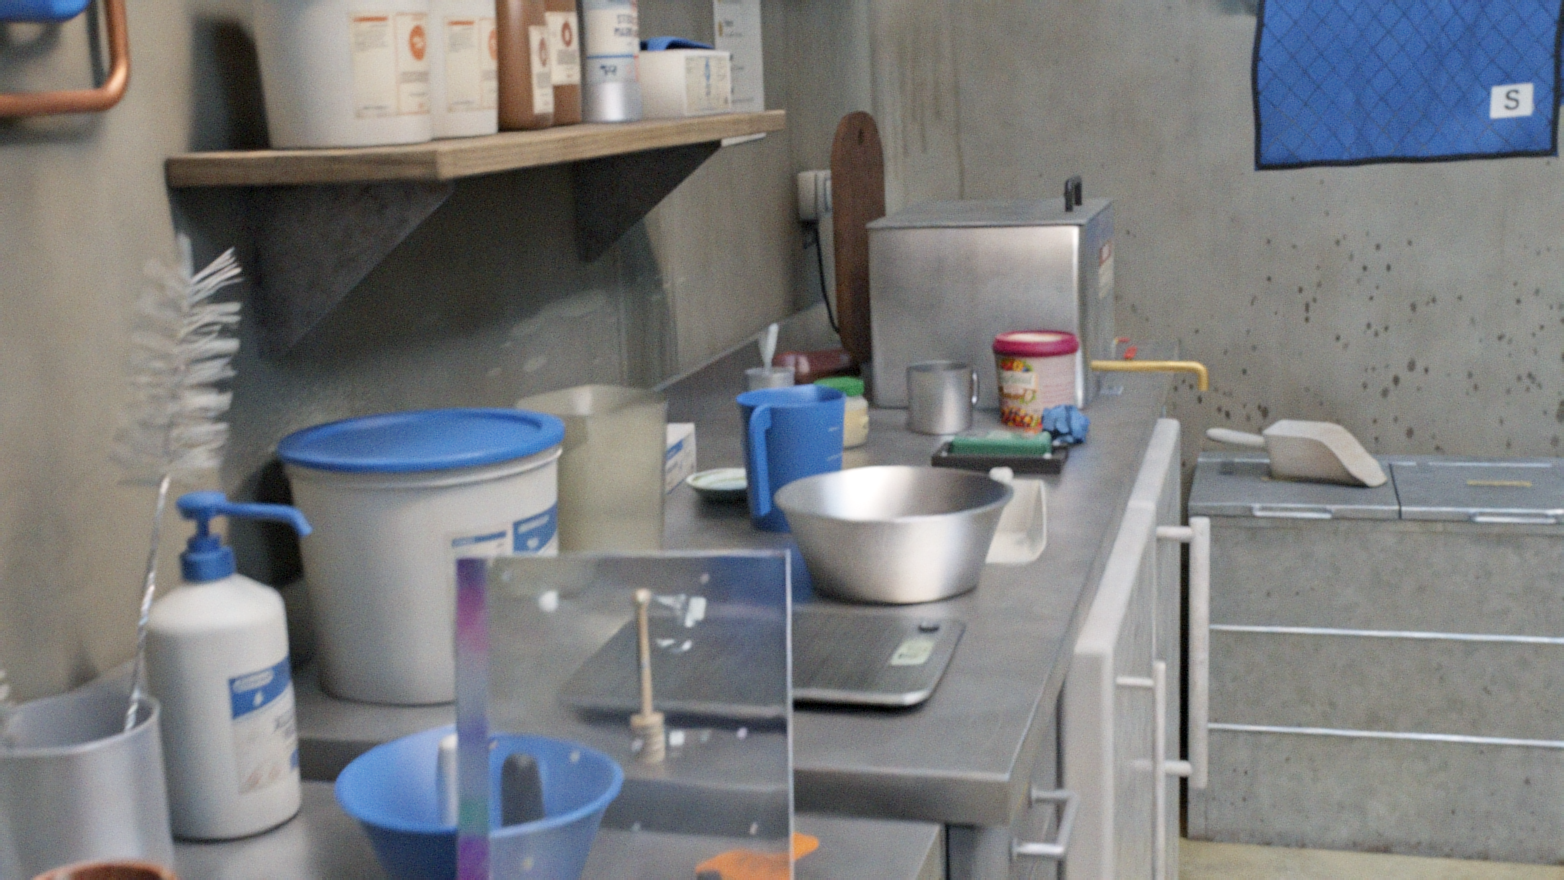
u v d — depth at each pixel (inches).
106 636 51.21
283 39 52.57
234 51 56.98
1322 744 126.66
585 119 73.39
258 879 45.82
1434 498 123.94
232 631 47.29
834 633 59.08
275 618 48.41
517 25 63.94
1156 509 88.15
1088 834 67.72
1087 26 139.08
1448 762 124.61
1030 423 95.04
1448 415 137.91
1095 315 102.48
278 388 59.78
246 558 58.08
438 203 56.37
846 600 65.28
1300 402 140.50
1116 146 140.27
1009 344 94.54
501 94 64.33
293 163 52.33
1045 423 90.72
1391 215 136.16
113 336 51.31
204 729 47.49
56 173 48.83
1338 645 124.97
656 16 94.90
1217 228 139.55
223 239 56.55
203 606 47.46
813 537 64.53
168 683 47.41
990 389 100.32
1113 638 67.49
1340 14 129.99
